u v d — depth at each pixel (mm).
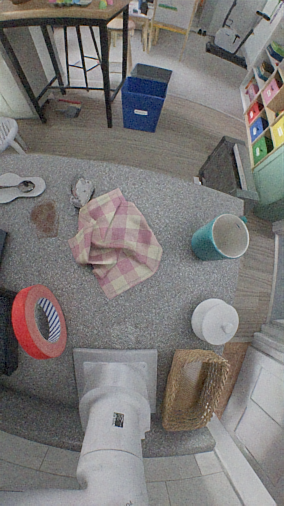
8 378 255
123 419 165
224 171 969
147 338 314
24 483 103
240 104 1639
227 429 1049
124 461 103
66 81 1260
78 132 1260
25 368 266
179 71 1557
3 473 103
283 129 987
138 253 312
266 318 1363
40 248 299
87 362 275
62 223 310
